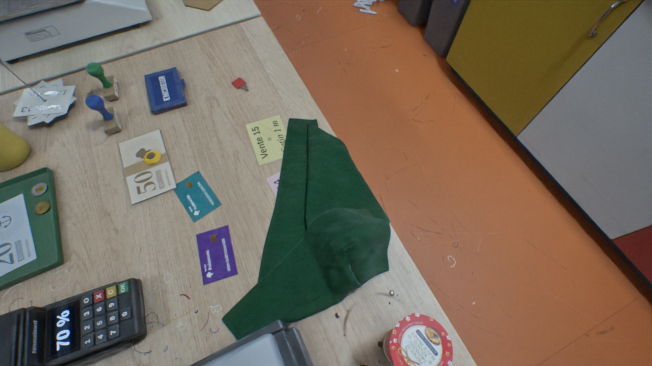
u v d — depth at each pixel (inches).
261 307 18.69
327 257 18.87
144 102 25.78
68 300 17.36
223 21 30.31
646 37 39.02
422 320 14.49
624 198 48.93
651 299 52.68
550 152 57.45
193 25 30.04
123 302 17.31
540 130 57.52
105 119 23.88
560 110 52.63
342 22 83.70
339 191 21.79
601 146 48.97
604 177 50.43
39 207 21.34
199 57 28.12
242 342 14.61
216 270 19.72
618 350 49.26
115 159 23.34
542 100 54.84
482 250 56.28
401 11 84.39
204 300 18.95
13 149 22.27
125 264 19.89
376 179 62.61
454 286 53.48
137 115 25.18
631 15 39.49
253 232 20.87
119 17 28.15
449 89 73.31
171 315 18.57
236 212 21.50
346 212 20.03
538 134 58.22
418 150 65.72
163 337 18.04
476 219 58.92
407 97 72.16
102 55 28.18
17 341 15.43
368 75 75.18
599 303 52.36
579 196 55.69
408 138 67.07
